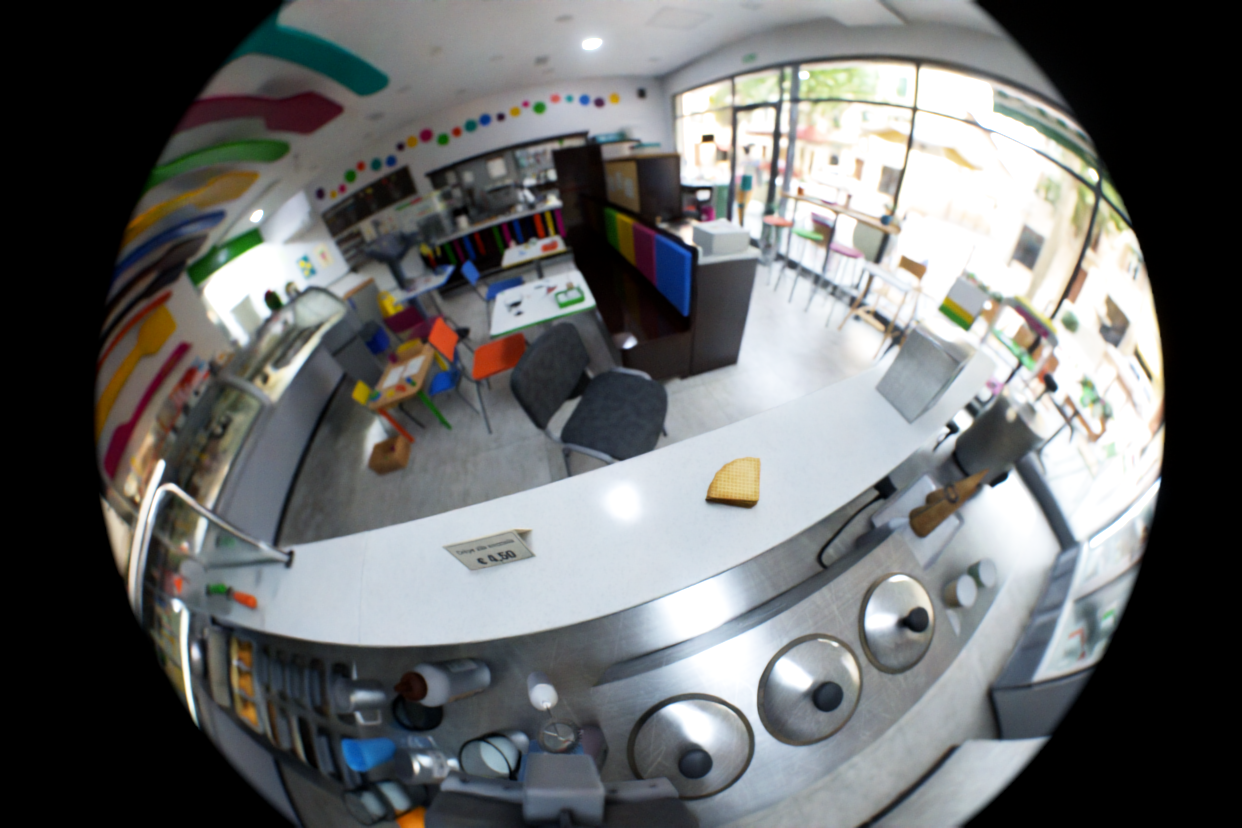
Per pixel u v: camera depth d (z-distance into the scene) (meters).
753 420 0.381
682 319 1.740
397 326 1.867
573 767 0.063
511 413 1.969
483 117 3.281
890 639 0.187
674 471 0.343
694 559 0.270
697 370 1.988
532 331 2.702
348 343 2.043
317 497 1.562
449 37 0.982
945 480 0.438
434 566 0.278
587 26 1.447
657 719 0.191
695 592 0.413
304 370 2.015
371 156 2.876
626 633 0.379
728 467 0.313
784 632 0.237
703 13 1.179
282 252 2.998
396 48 0.767
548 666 0.346
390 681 0.291
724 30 1.501
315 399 2.141
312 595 0.227
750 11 0.998
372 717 0.226
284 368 1.974
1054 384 0.183
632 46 2.084
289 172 1.598
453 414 2.032
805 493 0.299
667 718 0.190
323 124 0.958
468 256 3.518
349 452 1.873
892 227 1.621
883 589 0.233
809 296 2.635
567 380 1.286
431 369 2.513
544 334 1.152
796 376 1.929
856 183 11.543
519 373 1.004
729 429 0.375
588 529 0.304
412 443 1.871
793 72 1.624
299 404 1.889
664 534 0.292
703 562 0.266
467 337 2.715
